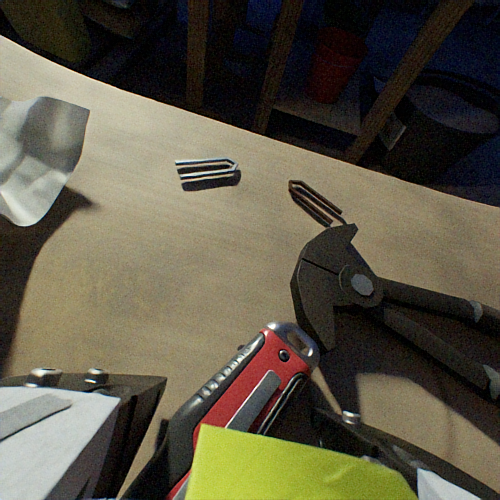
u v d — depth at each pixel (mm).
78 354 125
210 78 1912
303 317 147
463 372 149
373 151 1820
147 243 161
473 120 1553
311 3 2069
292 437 126
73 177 173
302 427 129
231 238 175
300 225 193
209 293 153
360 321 164
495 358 170
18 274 138
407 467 66
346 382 144
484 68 2868
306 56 1884
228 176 202
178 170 195
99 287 142
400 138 1609
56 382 70
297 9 1188
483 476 138
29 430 50
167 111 225
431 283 190
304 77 1731
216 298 152
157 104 227
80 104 208
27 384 68
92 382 79
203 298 151
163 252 160
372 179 236
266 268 169
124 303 141
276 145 233
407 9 3305
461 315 169
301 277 155
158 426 118
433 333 170
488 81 2744
